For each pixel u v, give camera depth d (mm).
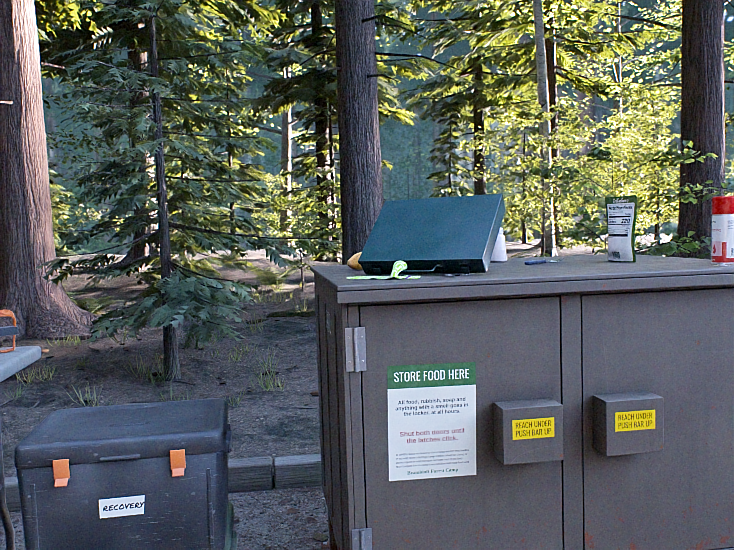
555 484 1701
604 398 1663
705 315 1732
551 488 1700
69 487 1638
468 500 1670
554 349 1677
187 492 1687
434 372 1636
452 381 1644
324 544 2385
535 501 1696
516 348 1663
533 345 1669
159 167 4724
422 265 1773
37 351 2094
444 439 1650
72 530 1649
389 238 1862
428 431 1643
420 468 1646
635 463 1729
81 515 1649
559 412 1618
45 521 1637
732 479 1773
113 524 1664
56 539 1645
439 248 1764
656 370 1721
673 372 1729
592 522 1722
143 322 4508
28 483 1622
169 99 4923
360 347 1602
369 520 1636
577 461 1704
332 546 2333
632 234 2005
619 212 2046
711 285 1728
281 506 2738
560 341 1684
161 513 1681
